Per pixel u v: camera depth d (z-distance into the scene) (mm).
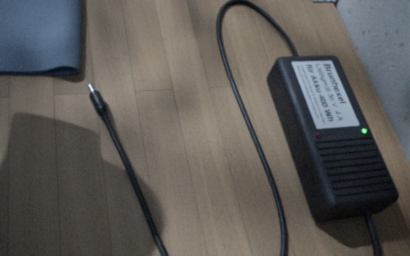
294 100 460
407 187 489
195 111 484
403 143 525
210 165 452
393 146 516
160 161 443
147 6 553
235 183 448
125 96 475
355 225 451
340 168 425
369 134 455
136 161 438
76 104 458
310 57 497
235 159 462
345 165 426
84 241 387
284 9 603
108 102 467
